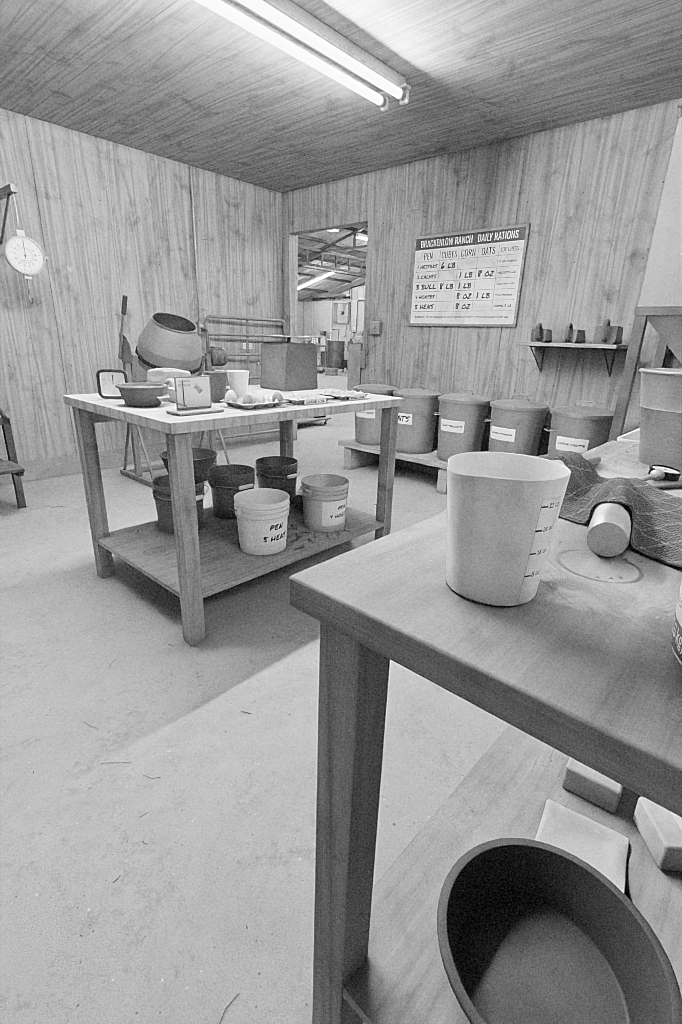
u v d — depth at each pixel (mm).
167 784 1291
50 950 940
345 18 2143
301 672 1737
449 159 3649
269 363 2565
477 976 731
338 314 19383
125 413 1743
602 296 3193
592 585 548
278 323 5149
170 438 1612
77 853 1114
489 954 758
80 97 2964
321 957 739
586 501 813
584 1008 702
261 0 1929
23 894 1031
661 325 2464
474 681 407
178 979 904
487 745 1451
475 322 3776
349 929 686
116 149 3677
